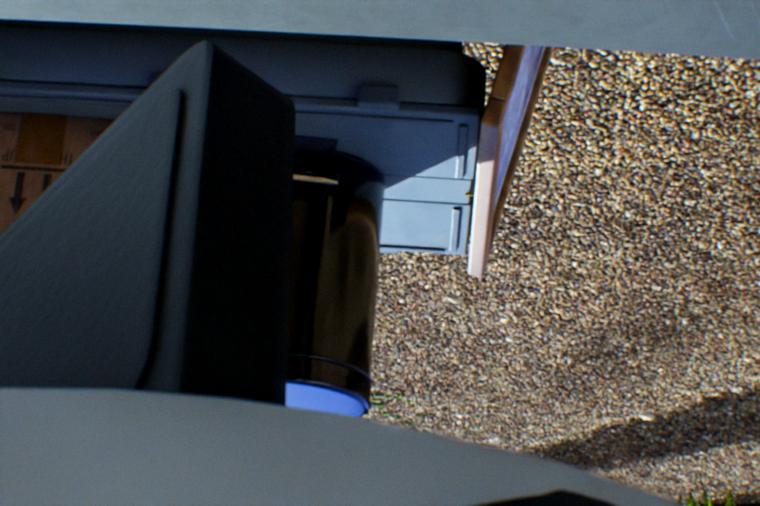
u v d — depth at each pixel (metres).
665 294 3.233
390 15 0.331
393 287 3.299
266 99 0.067
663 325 3.413
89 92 1.745
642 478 4.624
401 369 3.811
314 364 1.756
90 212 0.066
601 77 2.407
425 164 1.855
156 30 1.793
